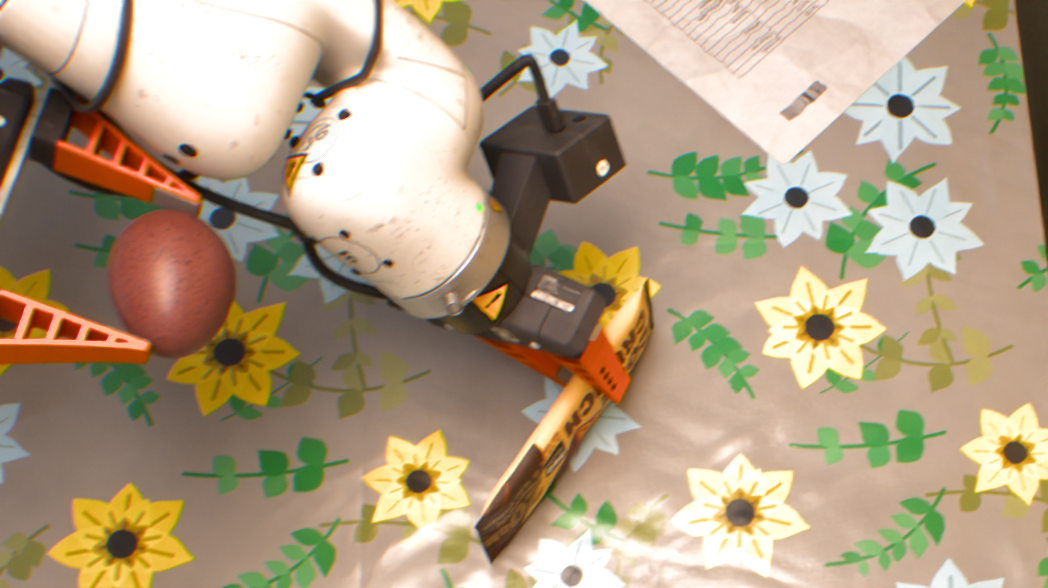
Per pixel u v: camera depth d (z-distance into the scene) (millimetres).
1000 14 1210
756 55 1187
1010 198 1161
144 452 1067
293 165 874
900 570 1069
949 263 1142
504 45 1179
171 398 1080
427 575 1051
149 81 797
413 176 877
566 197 974
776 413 1099
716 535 1070
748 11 1199
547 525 1066
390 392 1089
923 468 1093
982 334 1126
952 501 1086
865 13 1204
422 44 885
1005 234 1152
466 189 913
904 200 1156
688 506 1075
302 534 1055
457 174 906
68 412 1073
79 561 1041
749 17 1197
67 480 1058
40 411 1072
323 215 870
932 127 1177
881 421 1102
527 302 960
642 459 1084
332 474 1069
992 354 1122
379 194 865
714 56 1185
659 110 1169
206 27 803
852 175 1161
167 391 1081
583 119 981
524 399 1093
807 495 1082
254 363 1091
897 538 1076
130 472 1062
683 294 1124
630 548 1064
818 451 1092
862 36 1197
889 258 1141
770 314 1123
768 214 1147
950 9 1209
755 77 1181
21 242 1110
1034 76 1707
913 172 1164
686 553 1065
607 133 980
